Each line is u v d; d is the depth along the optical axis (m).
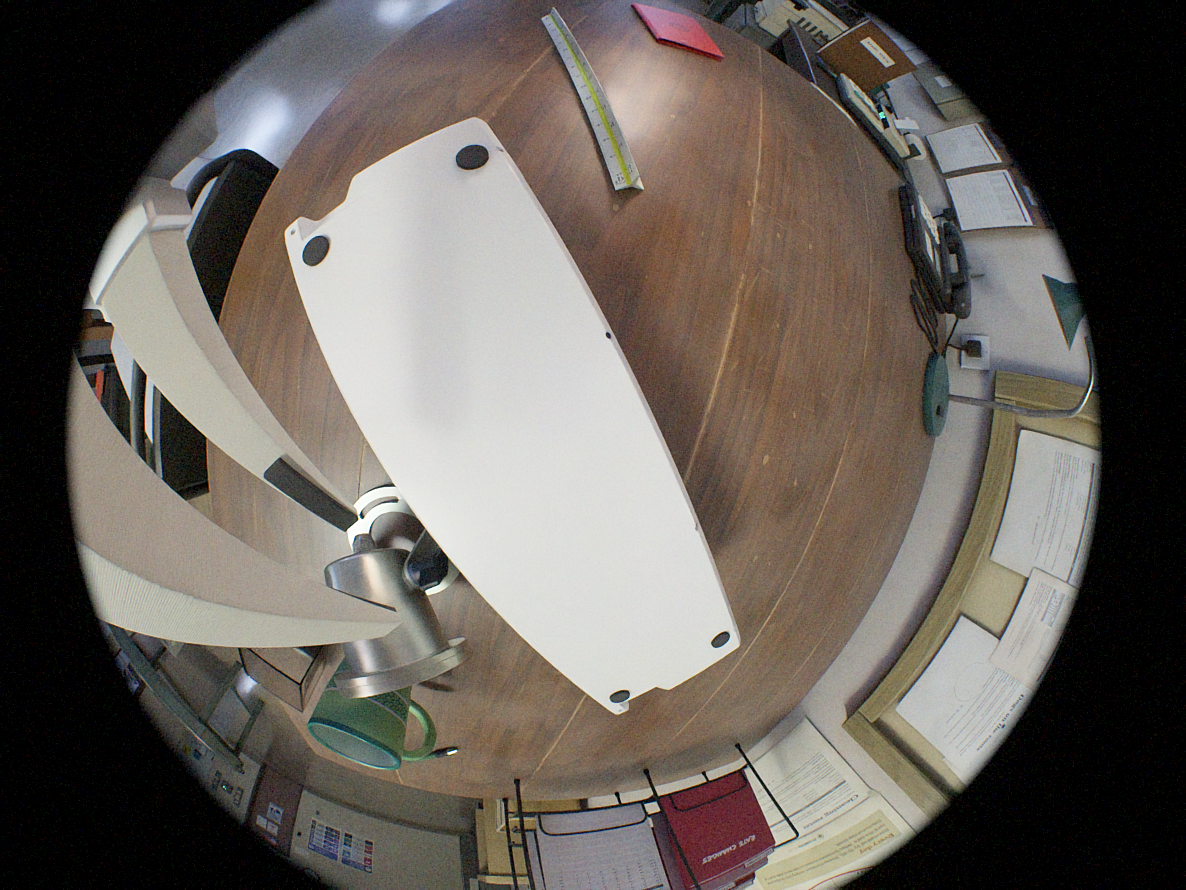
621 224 0.193
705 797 0.305
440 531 0.116
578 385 0.116
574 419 0.118
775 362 0.240
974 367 0.276
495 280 0.102
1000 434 0.202
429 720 0.204
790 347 0.241
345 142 0.125
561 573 0.130
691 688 0.316
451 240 0.095
